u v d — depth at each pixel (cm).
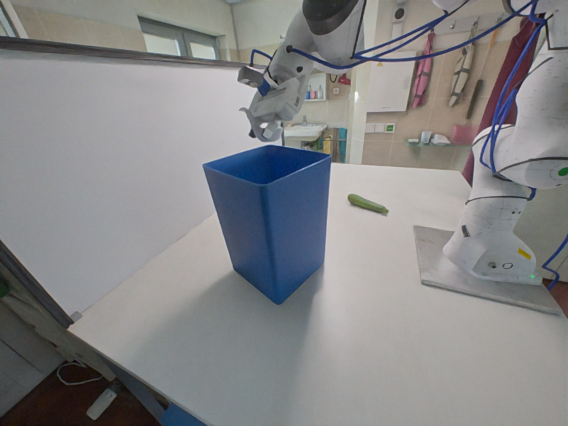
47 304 53.1
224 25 278.9
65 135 53.4
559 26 40.3
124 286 69.3
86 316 60.5
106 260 65.8
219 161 58.7
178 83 79.9
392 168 144.7
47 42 47.2
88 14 152.7
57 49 48.8
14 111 45.6
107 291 67.2
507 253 57.8
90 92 56.7
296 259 57.4
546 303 53.0
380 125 196.0
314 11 35.7
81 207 58.3
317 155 58.4
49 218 52.8
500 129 51.5
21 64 45.6
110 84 60.6
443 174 130.2
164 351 50.8
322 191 56.2
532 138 44.0
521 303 54.1
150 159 74.1
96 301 70.8
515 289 57.0
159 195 79.0
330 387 42.6
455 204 99.3
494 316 52.7
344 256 74.5
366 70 184.5
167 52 228.0
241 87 114.1
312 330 52.7
